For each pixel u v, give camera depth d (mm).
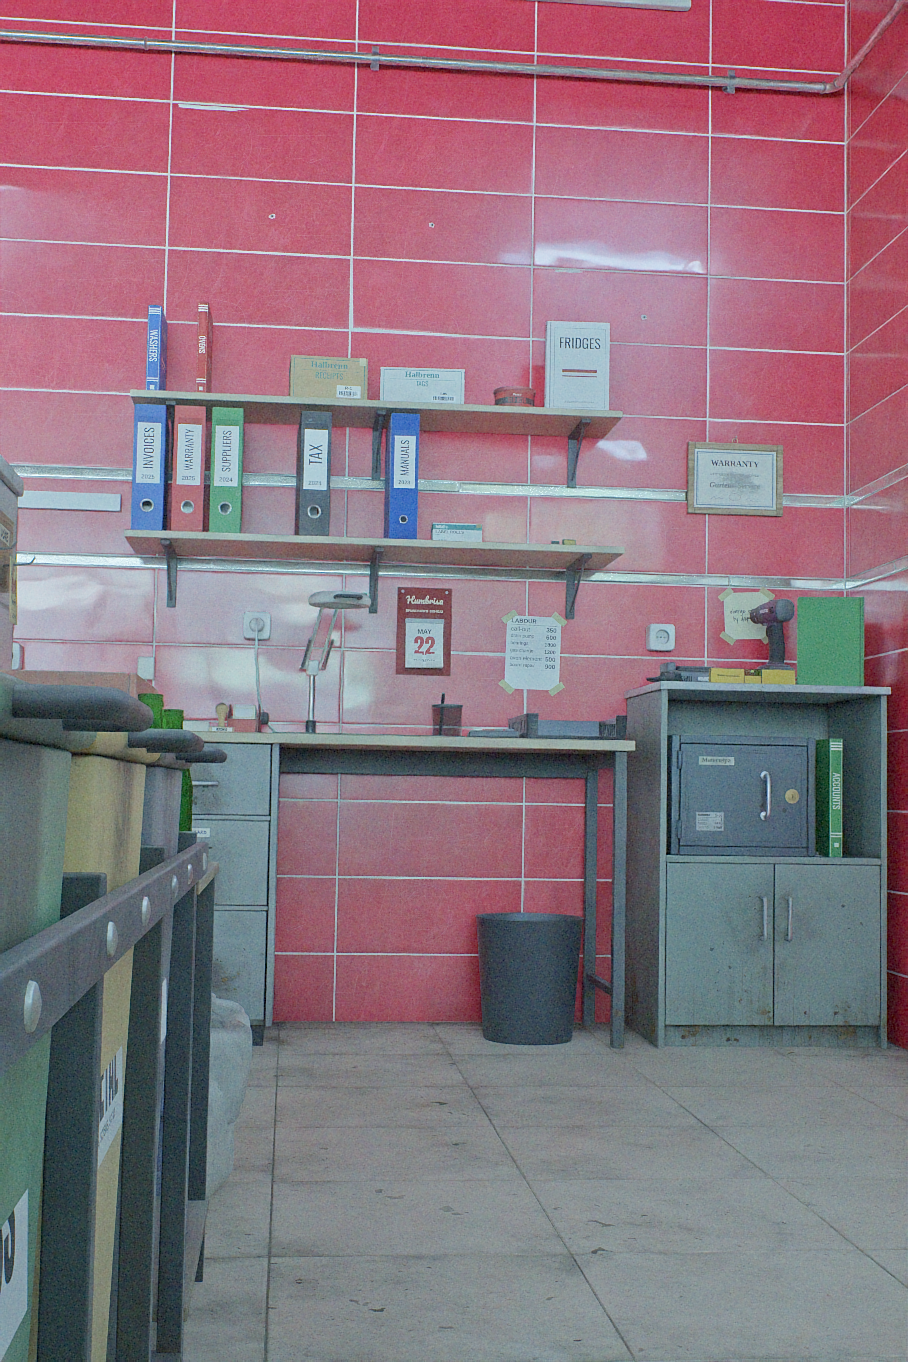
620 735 3955
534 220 4419
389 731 4282
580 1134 2877
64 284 4271
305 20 4388
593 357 4208
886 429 4159
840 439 4468
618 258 4436
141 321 4286
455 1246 2151
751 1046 3933
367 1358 1720
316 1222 2258
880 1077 3527
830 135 4525
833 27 4548
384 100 4397
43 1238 768
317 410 4135
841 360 4484
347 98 4386
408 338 4360
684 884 3912
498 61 4377
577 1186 2494
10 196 4272
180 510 3974
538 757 4274
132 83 4327
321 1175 2534
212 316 4307
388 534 4077
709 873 3920
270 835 3811
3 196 4270
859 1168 2651
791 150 4510
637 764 4189
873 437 4252
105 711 546
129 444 4261
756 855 3948
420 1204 2367
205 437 4140
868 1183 2548
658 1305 1917
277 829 3980
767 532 4428
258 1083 3319
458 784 4292
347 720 4272
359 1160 2642
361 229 4366
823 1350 1771
